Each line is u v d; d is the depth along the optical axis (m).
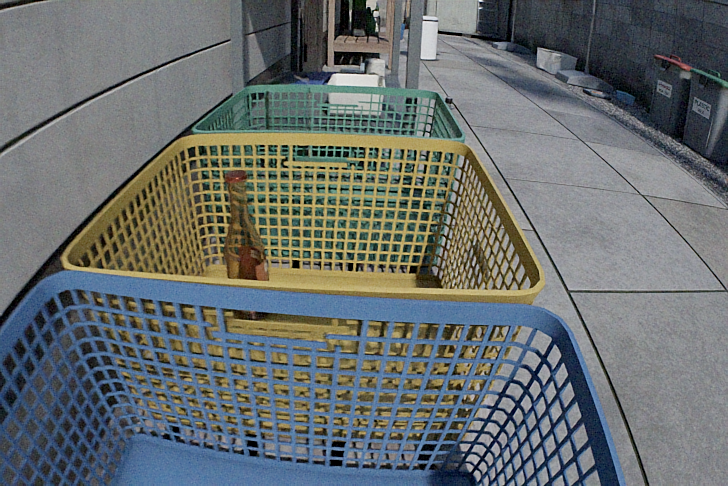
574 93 3.098
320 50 2.798
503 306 0.306
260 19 1.237
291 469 0.431
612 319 0.777
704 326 0.735
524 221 1.119
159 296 0.322
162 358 0.545
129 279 0.317
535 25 5.844
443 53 4.371
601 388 0.624
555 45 5.193
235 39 0.907
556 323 0.294
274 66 1.527
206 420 0.401
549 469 0.260
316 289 0.320
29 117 0.346
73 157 0.445
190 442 0.451
